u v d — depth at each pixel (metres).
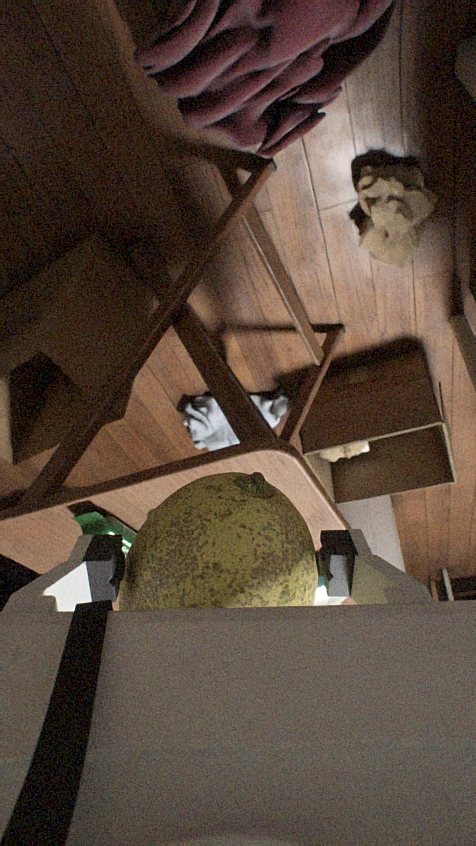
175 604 0.152
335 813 0.081
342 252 0.950
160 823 0.080
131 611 0.122
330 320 1.080
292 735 0.091
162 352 1.171
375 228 0.844
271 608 0.123
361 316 1.069
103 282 0.905
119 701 0.097
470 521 1.782
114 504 0.437
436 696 0.098
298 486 0.404
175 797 0.083
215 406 1.255
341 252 0.950
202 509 0.160
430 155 0.802
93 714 0.095
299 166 0.826
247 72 0.661
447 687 0.100
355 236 0.923
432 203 0.817
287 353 1.160
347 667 0.106
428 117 0.757
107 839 0.079
